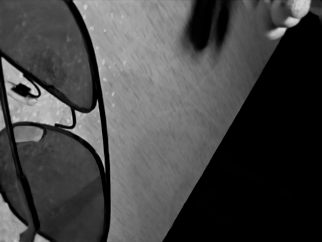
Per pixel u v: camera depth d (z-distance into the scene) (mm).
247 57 497
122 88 390
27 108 334
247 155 902
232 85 494
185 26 418
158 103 425
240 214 877
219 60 466
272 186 845
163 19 397
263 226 865
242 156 903
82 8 338
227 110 502
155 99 421
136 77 397
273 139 901
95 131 384
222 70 474
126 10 367
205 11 429
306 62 928
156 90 418
